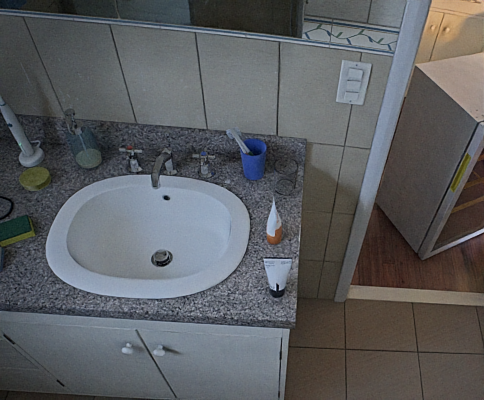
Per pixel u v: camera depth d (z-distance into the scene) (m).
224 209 1.164
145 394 1.501
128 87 1.091
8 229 0.992
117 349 1.173
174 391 1.473
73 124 1.071
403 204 2.181
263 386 1.435
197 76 1.075
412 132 1.912
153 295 0.970
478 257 2.310
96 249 1.149
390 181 2.209
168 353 1.198
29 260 0.980
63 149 1.199
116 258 1.165
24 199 1.078
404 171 2.072
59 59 1.017
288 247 1.118
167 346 1.159
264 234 1.131
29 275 0.958
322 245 1.679
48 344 1.144
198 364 1.268
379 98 1.144
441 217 1.952
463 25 2.623
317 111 1.174
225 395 1.512
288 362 1.812
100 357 1.220
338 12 0.953
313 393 1.751
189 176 1.209
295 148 1.255
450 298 2.124
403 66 1.052
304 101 1.147
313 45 1.017
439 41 2.710
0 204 1.057
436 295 2.121
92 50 1.003
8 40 0.969
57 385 1.424
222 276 1.027
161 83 1.087
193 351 1.188
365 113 1.183
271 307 1.011
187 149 1.246
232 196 1.176
